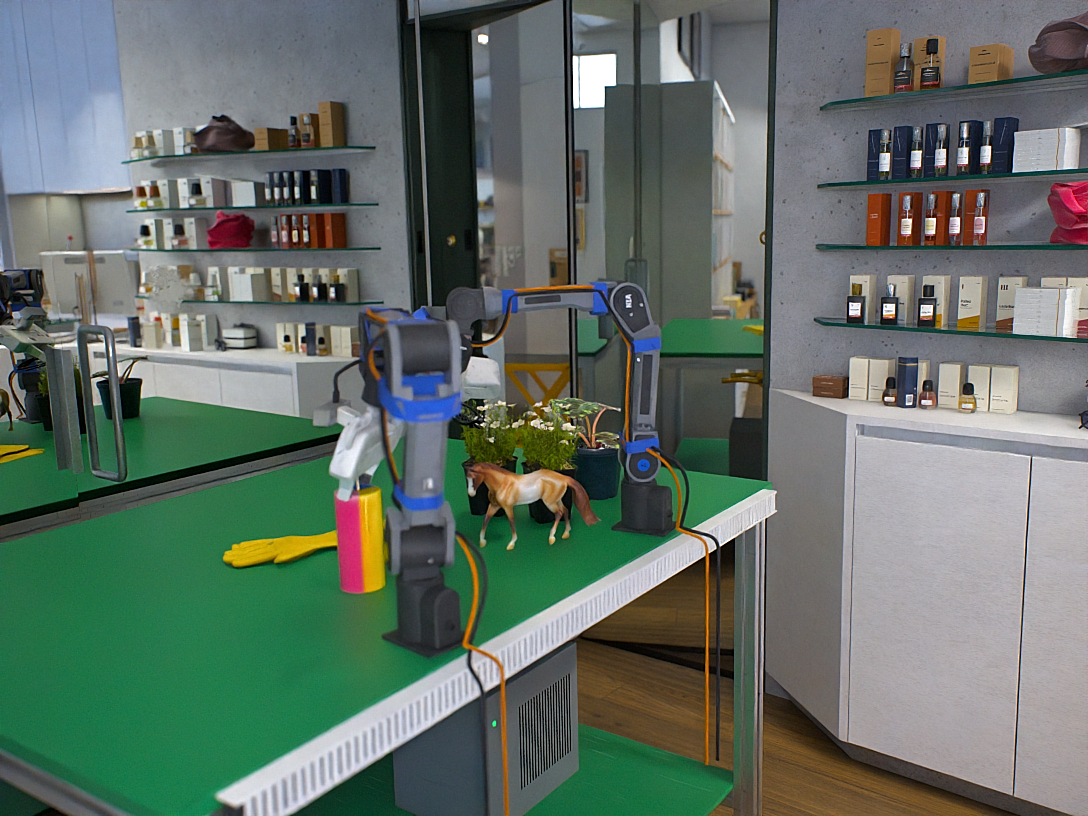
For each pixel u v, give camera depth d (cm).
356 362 150.6
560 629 143.4
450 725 202.5
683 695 313.4
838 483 262.5
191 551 174.3
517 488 169.3
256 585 156.9
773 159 286.4
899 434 253.4
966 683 247.6
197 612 146.6
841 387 276.7
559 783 221.8
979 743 247.9
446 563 132.5
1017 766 243.1
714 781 222.5
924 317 255.7
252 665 128.4
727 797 223.7
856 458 256.5
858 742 268.2
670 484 210.6
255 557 166.2
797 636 290.6
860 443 255.2
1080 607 228.7
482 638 134.8
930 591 249.7
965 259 258.4
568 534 176.1
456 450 246.7
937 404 266.3
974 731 248.2
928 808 252.7
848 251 276.7
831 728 275.1
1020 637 238.1
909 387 260.8
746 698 217.2
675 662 336.0
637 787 220.7
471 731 199.4
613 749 236.5
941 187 259.4
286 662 129.0
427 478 124.4
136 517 195.8
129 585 158.5
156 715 116.1
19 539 183.9
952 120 255.4
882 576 256.9
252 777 103.1
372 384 146.7
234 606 148.5
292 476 224.8
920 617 252.3
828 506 268.4
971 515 240.6
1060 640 232.5
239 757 106.4
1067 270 244.5
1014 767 244.2
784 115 282.3
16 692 123.1
